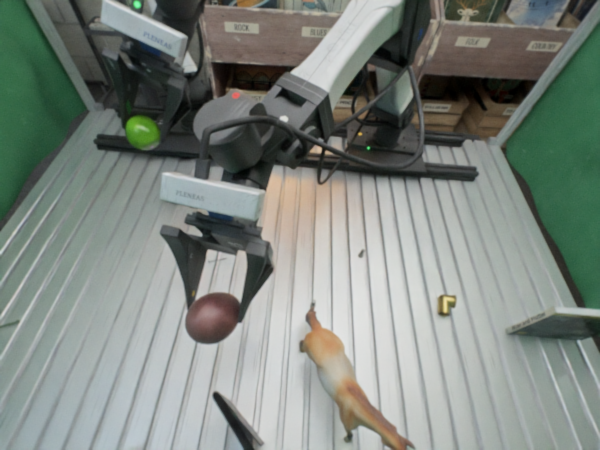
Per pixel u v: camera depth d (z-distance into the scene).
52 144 0.775
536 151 0.773
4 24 0.638
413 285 0.621
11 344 0.521
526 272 0.664
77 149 0.801
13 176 0.684
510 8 1.463
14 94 0.663
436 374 0.527
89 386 0.495
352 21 0.375
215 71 1.590
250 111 0.294
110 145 0.774
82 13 1.851
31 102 0.703
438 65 1.489
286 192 0.744
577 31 0.650
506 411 0.500
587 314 0.472
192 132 0.784
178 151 0.756
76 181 0.727
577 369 0.545
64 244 0.630
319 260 0.642
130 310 0.560
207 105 0.302
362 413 0.372
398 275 0.632
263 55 1.452
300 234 0.677
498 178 0.814
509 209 0.753
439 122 1.889
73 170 0.747
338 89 0.391
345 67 0.377
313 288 0.605
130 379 0.497
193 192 0.265
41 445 0.443
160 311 0.563
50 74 0.763
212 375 0.510
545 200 0.736
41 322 0.539
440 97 2.046
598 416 0.504
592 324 0.502
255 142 0.313
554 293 0.634
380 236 0.700
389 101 0.630
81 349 0.527
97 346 0.522
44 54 0.737
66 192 0.707
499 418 0.496
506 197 0.776
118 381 0.504
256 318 0.565
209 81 2.202
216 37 1.386
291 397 0.495
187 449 0.449
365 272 0.645
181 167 0.773
